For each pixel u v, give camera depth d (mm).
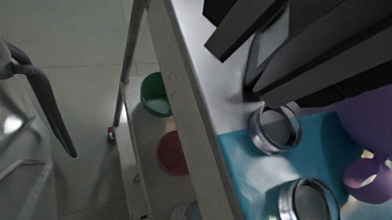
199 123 229
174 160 475
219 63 189
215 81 179
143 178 426
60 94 899
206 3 50
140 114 494
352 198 181
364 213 179
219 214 215
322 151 191
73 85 935
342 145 204
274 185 157
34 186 445
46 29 995
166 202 436
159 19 296
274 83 51
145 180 439
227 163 151
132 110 491
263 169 160
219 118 165
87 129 882
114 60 1061
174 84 277
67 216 740
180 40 189
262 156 164
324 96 50
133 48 407
